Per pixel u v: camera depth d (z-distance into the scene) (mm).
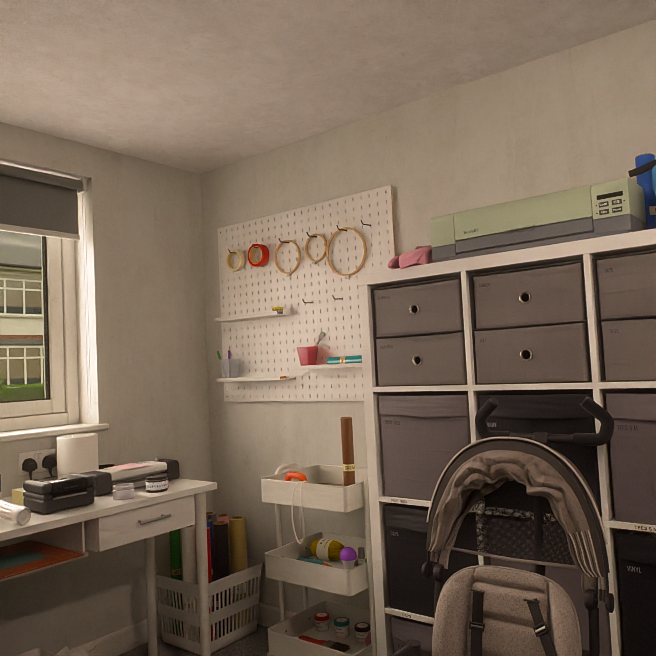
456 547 1563
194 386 3114
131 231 2897
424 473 1958
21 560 2015
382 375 2059
